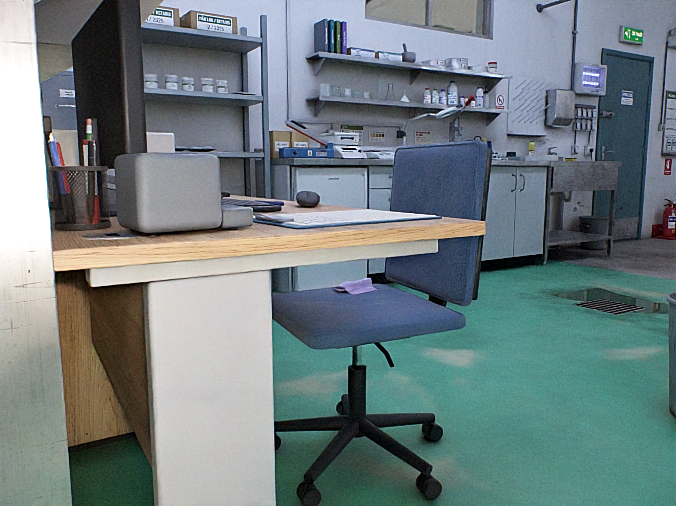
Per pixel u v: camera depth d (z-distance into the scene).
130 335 1.005
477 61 4.928
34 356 0.492
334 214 1.065
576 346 2.571
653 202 6.620
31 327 0.488
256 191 3.963
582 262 4.916
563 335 2.743
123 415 1.656
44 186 0.480
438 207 1.519
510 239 4.520
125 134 0.962
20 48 0.459
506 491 1.411
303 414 1.861
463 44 4.822
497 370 2.265
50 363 0.499
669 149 6.610
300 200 1.345
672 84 6.533
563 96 5.374
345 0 4.179
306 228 0.856
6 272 0.473
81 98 1.274
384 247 0.913
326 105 4.201
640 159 6.372
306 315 1.355
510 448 1.629
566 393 2.029
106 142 1.084
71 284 1.540
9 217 0.470
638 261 4.961
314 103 4.147
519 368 2.287
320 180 3.546
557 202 5.715
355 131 4.355
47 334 0.495
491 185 4.337
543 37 5.323
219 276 0.778
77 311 1.556
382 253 0.912
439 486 1.377
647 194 6.535
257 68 3.886
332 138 3.845
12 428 0.490
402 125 4.563
